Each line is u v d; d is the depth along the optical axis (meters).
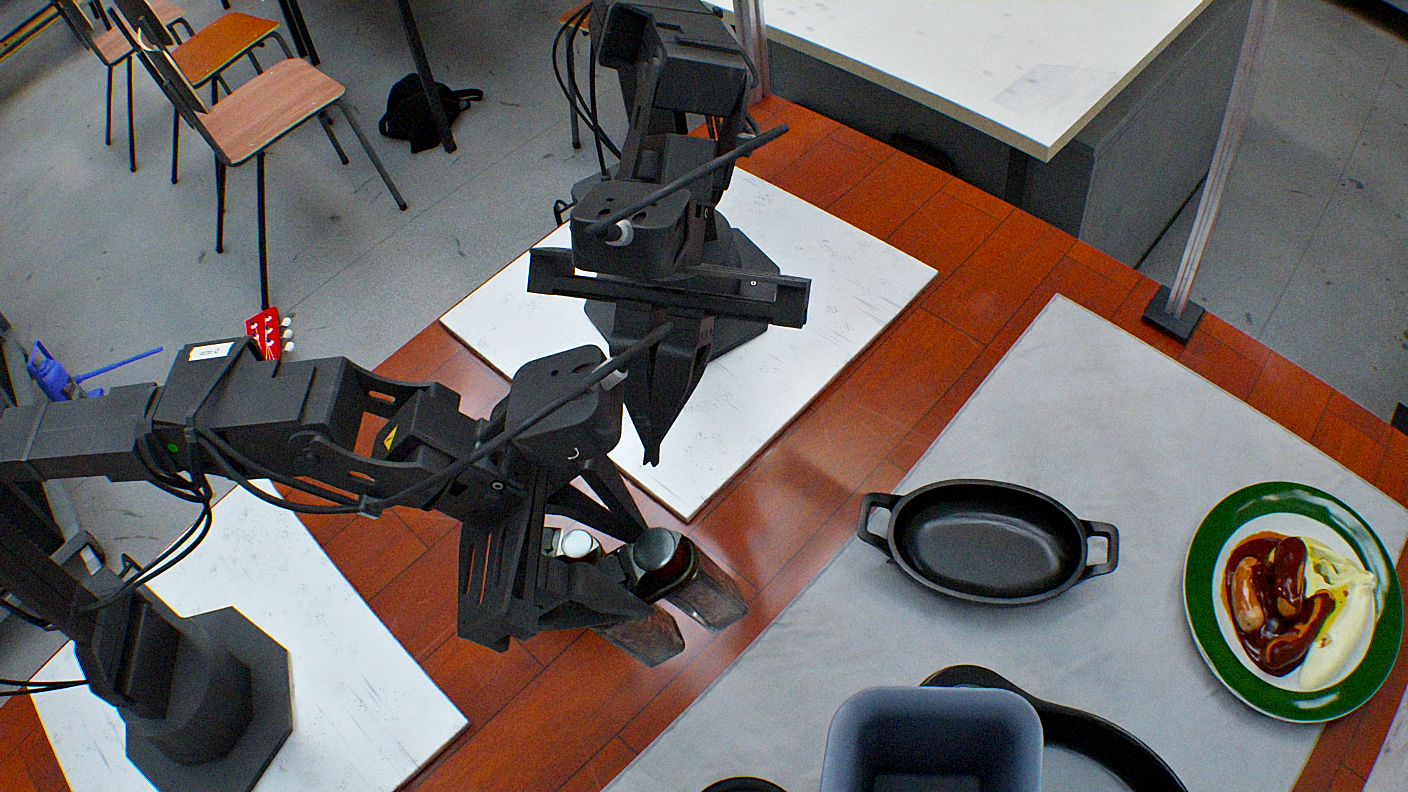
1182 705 0.687
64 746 0.732
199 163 2.938
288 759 0.727
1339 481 0.793
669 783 0.706
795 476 0.881
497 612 0.419
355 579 0.853
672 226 0.392
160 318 2.427
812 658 0.764
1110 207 1.641
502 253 2.397
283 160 2.846
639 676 0.770
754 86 0.616
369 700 0.761
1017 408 0.900
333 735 0.741
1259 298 2.043
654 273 0.399
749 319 0.485
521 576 0.448
